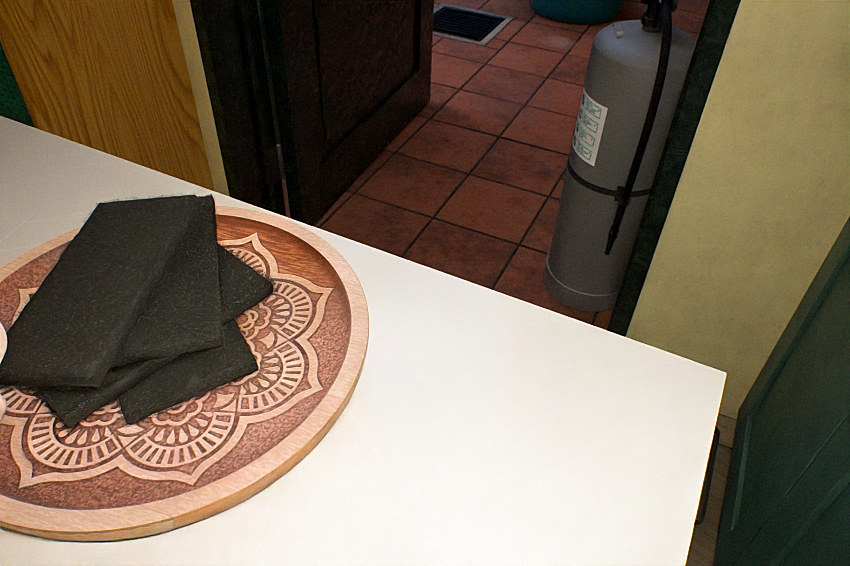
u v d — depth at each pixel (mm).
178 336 420
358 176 1916
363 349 454
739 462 1048
